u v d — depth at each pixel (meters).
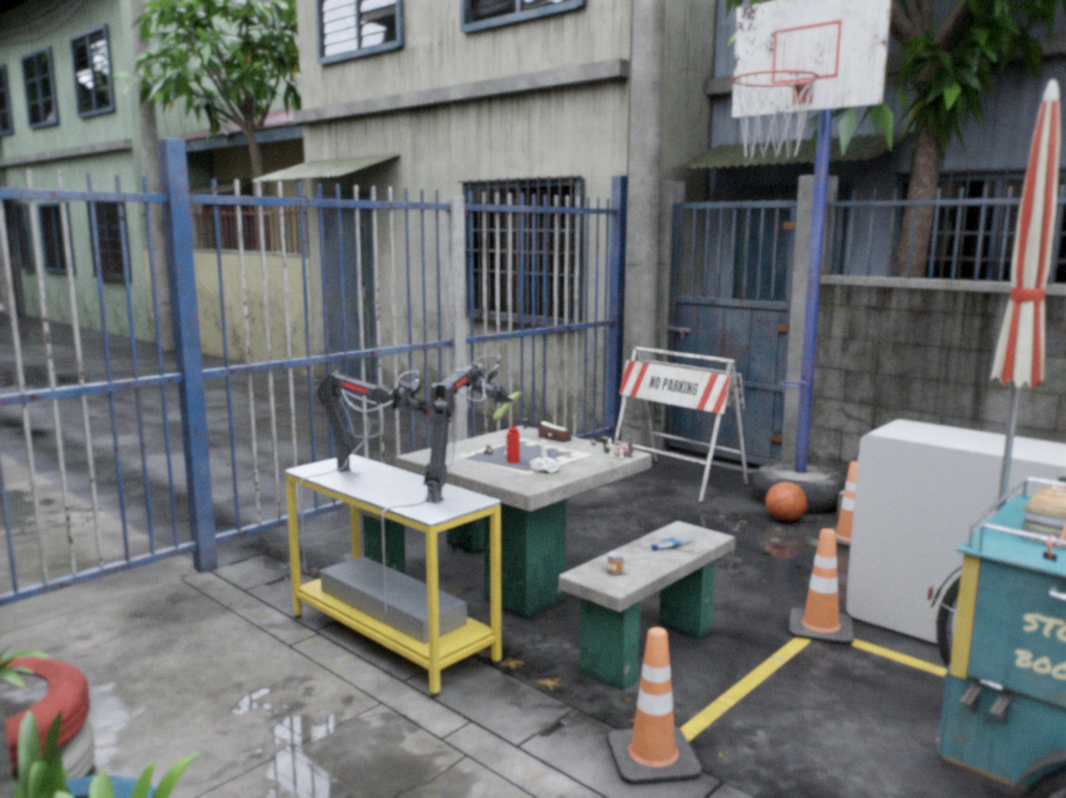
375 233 4.833
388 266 8.619
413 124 8.041
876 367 5.387
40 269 3.576
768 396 5.989
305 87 9.138
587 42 6.535
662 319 6.435
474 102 7.452
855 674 3.341
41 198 3.531
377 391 3.557
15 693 2.614
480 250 7.533
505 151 7.287
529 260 7.279
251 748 2.848
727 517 5.156
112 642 3.568
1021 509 2.495
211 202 4.077
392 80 8.153
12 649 3.505
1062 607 2.060
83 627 3.700
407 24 7.892
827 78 4.657
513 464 3.693
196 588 4.112
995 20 4.885
